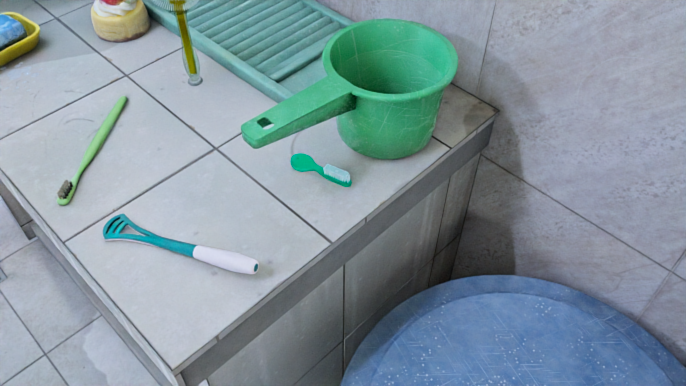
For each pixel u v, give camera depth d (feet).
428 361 2.346
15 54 2.729
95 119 2.481
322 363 2.736
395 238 2.552
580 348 2.380
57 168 2.295
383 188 2.226
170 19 2.845
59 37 2.875
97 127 2.449
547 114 2.357
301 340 2.417
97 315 4.542
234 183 2.243
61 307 4.587
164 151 2.356
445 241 3.068
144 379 4.205
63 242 2.065
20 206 4.770
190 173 2.277
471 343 2.394
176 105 2.539
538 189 2.618
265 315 2.012
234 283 1.951
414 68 2.427
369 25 2.328
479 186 2.888
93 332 4.448
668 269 2.338
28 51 2.788
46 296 4.652
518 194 2.721
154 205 2.171
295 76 2.606
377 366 2.345
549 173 2.516
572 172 2.423
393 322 2.499
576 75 2.167
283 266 1.995
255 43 2.764
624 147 2.183
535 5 2.135
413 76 2.453
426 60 2.363
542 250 2.806
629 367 2.330
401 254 2.709
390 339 2.439
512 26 2.254
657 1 1.820
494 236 3.010
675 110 1.965
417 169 2.291
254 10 2.926
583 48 2.088
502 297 2.546
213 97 2.574
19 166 2.302
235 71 2.644
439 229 2.911
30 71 2.698
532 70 2.296
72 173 2.278
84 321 4.508
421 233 2.748
